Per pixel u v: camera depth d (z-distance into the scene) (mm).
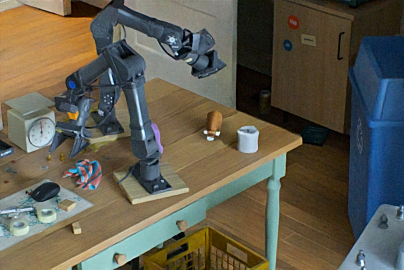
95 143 3381
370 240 2647
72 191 3096
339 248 4124
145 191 3055
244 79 5683
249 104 5382
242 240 4181
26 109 3272
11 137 3375
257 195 4513
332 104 4819
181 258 3722
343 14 4598
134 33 5458
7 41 6225
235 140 3403
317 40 4749
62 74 5755
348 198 4294
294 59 4900
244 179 3329
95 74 3048
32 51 6073
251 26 5750
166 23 3274
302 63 4870
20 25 6474
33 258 2766
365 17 4634
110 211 2989
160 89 3784
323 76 4799
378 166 3729
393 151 3698
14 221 2900
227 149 3344
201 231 3741
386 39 3948
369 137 3693
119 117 3521
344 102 4759
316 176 4669
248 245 4146
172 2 5139
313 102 4906
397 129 3652
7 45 6161
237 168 3225
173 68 5296
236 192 3320
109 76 3363
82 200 3044
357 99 3835
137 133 3031
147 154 3046
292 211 4388
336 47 4678
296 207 4419
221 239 3730
